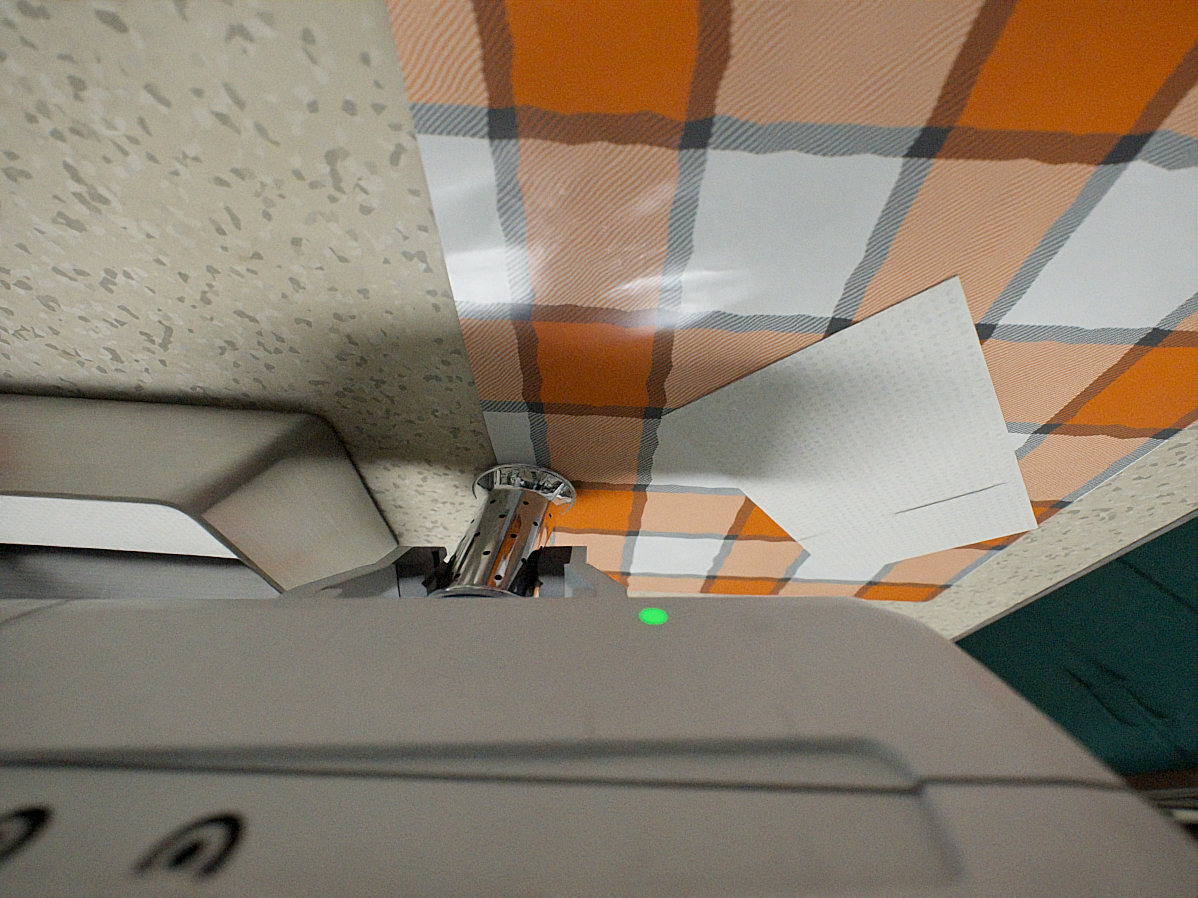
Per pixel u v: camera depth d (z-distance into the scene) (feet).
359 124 0.275
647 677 0.199
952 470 0.495
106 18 0.242
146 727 0.167
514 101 0.261
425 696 0.185
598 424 0.465
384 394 0.447
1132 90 0.249
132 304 0.378
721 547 0.653
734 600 0.276
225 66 0.256
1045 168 0.278
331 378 0.433
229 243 0.335
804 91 0.253
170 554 0.640
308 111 0.271
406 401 0.454
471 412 0.463
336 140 0.282
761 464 0.499
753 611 0.260
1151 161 0.274
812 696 0.188
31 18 0.243
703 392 0.427
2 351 0.421
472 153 0.282
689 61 0.245
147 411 0.436
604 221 0.311
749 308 0.358
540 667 0.206
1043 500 0.540
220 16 0.240
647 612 0.256
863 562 0.662
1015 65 0.242
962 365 0.388
